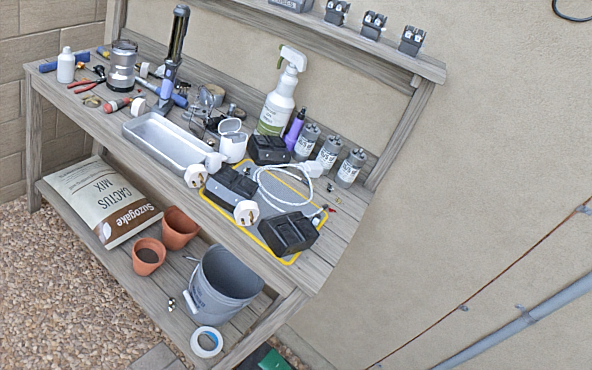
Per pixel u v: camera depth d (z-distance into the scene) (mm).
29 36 1467
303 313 961
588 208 267
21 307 1339
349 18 706
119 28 1510
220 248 1061
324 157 756
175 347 1134
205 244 1307
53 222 1750
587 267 263
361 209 648
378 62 638
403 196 637
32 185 1696
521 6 340
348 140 758
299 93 898
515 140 383
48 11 1458
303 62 767
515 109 378
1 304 1352
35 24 1455
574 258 283
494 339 392
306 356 950
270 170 810
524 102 361
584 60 262
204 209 735
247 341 670
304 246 566
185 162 856
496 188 422
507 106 392
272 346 1056
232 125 859
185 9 887
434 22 509
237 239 675
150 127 997
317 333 905
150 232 1389
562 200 306
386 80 627
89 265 1521
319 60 816
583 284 260
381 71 635
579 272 274
